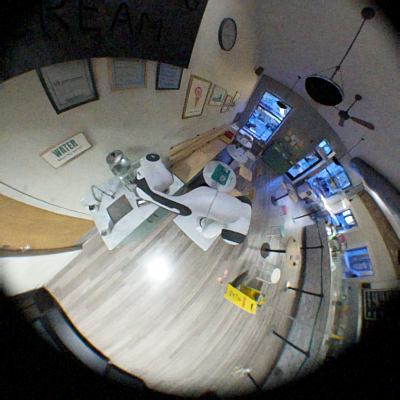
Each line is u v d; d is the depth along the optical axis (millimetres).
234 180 1399
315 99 316
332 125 1113
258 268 860
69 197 230
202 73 671
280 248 1245
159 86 483
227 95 1406
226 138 2795
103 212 441
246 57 818
